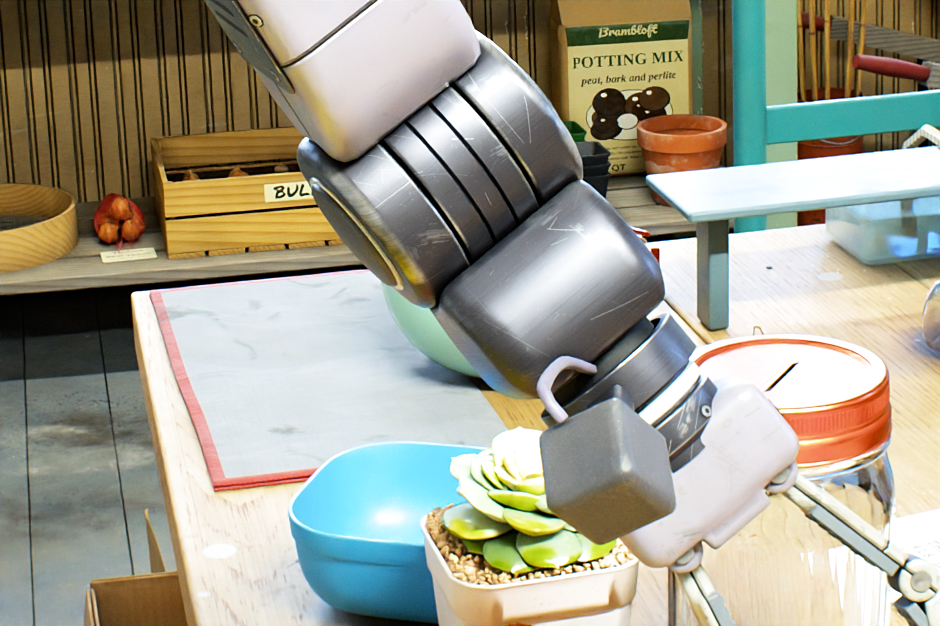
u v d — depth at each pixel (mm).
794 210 1093
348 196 544
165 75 3861
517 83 552
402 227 541
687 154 3534
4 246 3368
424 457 879
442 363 1054
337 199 553
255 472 960
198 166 3898
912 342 1093
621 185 3731
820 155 3698
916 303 1154
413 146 546
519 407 1036
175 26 3845
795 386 681
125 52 3837
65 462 3084
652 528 546
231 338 1147
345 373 1087
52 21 3803
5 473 3047
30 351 3575
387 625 811
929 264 1220
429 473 879
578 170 563
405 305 1042
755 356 711
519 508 710
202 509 929
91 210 3721
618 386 535
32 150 3840
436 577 731
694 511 547
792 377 689
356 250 565
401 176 543
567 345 542
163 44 3850
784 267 1232
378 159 546
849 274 1212
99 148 3861
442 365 1059
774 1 3407
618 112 3752
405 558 783
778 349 716
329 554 794
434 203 546
